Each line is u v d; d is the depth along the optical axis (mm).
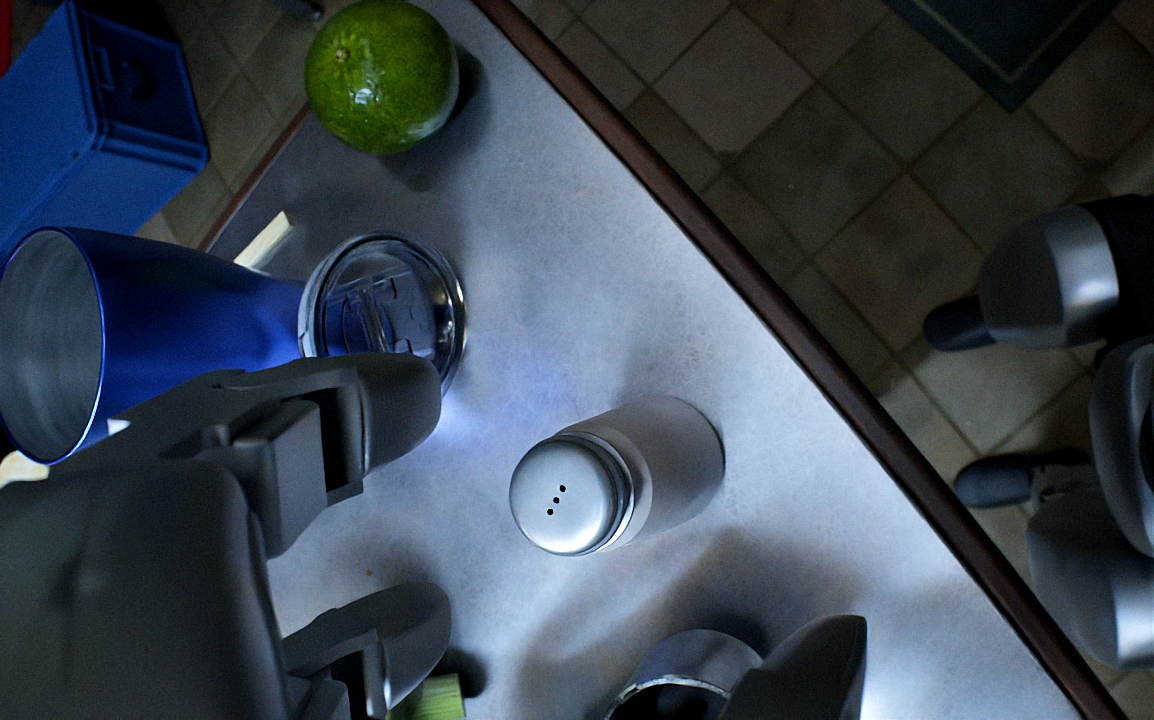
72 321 308
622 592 358
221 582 71
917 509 307
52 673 55
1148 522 395
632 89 1326
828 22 1190
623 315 357
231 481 92
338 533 424
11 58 2156
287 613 441
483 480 386
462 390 391
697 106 1280
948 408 1129
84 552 69
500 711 384
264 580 80
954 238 1123
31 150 1553
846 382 319
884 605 311
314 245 429
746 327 335
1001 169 1092
